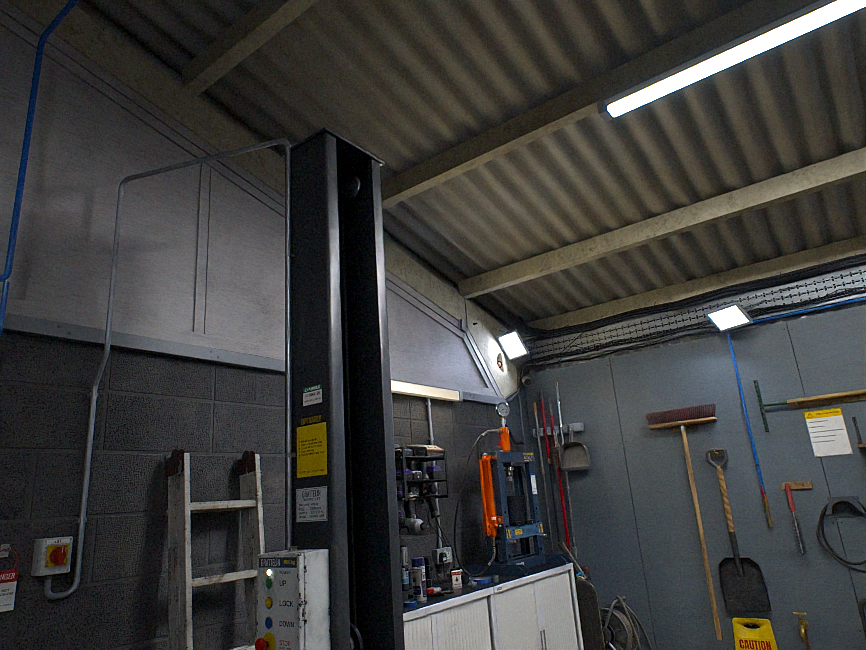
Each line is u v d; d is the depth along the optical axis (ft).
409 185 11.304
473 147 10.508
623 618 13.042
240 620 8.243
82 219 7.783
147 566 7.411
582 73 9.341
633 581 13.729
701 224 11.688
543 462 15.642
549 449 15.608
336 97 10.219
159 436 7.914
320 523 5.866
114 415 7.513
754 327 13.459
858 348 11.962
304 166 7.144
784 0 7.737
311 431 6.191
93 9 8.993
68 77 8.077
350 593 6.662
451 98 9.910
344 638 5.543
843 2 7.311
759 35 7.864
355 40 9.132
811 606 11.641
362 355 7.307
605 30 8.740
